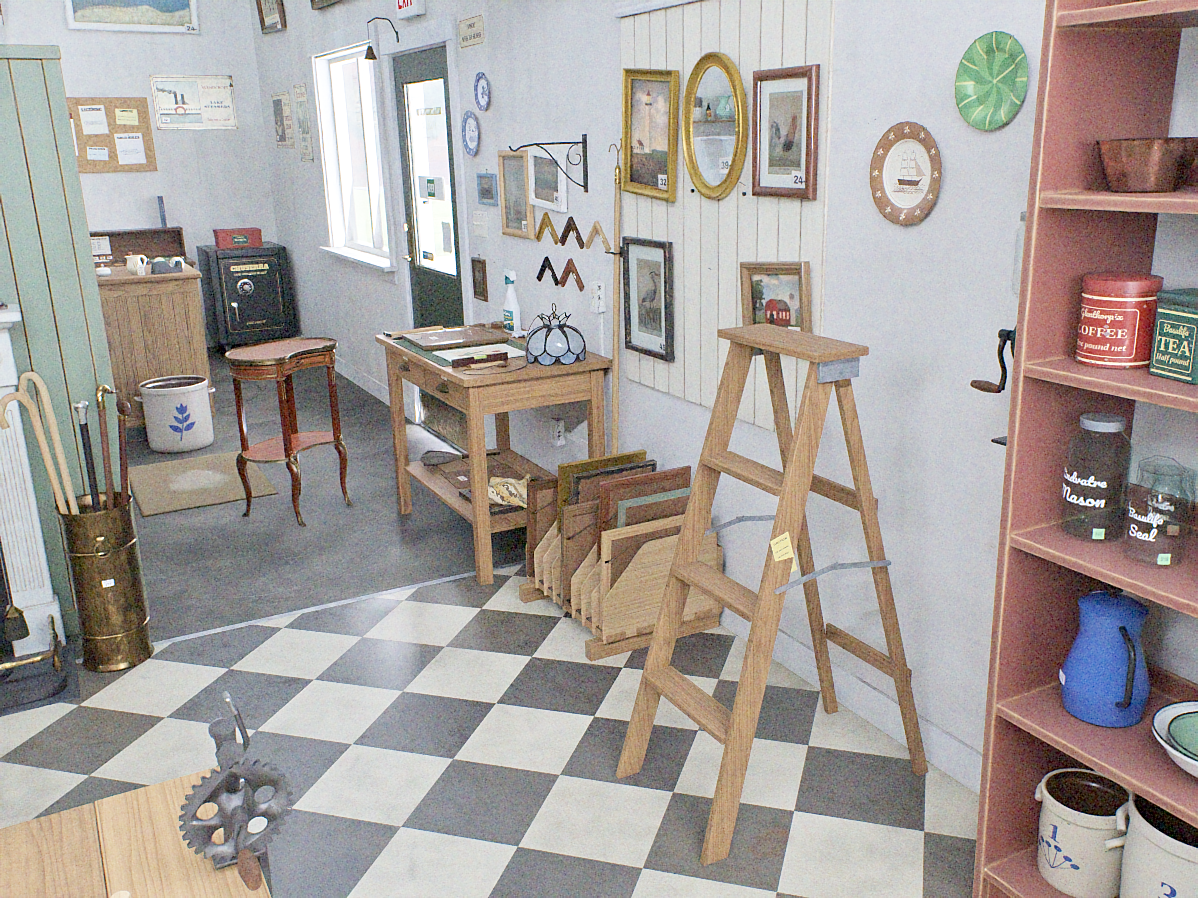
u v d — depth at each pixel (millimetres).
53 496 3629
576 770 2873
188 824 1270
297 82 7609
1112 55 1900
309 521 4800
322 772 2899
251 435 6227
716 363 3468
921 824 2619
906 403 2752
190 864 1354
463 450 5807
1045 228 1924
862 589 3020
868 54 2684
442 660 3493
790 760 2892
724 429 2673
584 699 3229
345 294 7383
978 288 2489
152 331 6041
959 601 2697
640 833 2610
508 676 3378
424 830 2645
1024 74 2272
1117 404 2132
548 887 2435
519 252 4723
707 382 3532
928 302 2632
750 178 3161
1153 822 2111
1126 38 1906
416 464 4837
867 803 2704
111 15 8076
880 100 2671
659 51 3482
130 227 8479
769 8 2971
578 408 4444
